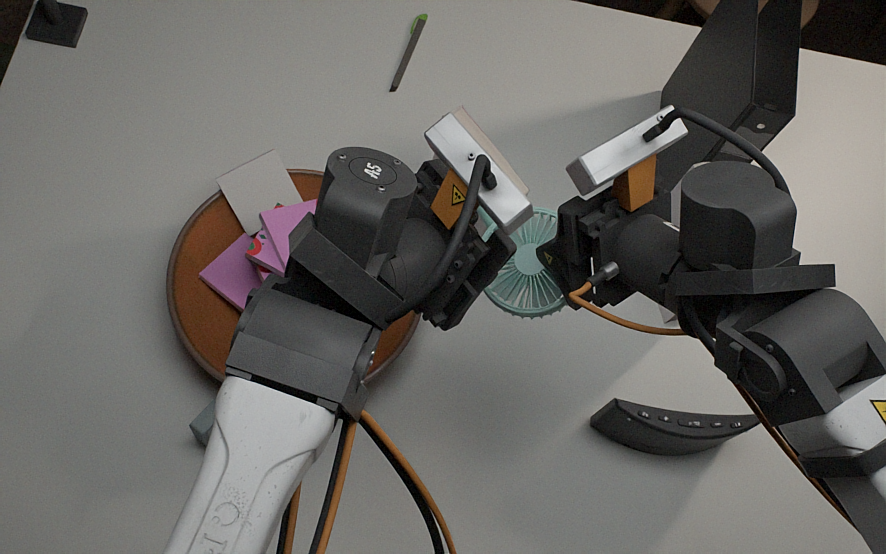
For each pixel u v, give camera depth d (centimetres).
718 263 54.7
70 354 95.0
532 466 99.3
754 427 106.3
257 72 113.4
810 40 236.4
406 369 101.1
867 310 115.9
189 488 91.8
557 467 99.8
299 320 48.9
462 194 57.1
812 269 54.7
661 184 64.2
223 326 95.2
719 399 106.9
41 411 92.2
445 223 59.2
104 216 101.9
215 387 96.4
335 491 51.6
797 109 127.6
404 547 93.3
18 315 95.7
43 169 102.9
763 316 56.0
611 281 65.3
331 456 95.7
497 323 105.5
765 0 174.8
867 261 119.1
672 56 127.3
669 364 107.6
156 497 90.9
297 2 119.0
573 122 119.5
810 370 50.9
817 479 60.4
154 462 92.2
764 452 105.2
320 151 110.5
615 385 105.1
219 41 114.2
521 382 103.1
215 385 96.5
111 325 97.0
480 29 122.9
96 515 89.2
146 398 94.6
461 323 104.7
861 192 123.6
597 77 123.3
